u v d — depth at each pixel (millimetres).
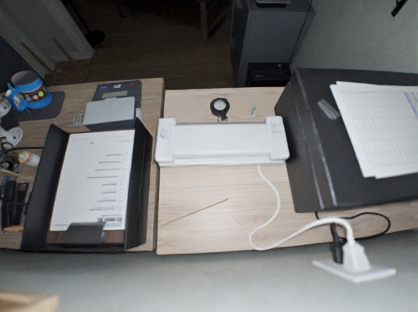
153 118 610
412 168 307
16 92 514
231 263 375
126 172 465
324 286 215
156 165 550
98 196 441
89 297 215
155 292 236
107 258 463
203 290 238
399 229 424
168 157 421
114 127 571
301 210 403
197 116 544
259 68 1192
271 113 550
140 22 1936
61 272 321
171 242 417
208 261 404
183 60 1707
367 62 656
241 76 1381
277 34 1047
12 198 462
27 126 598
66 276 298
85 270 343
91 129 565
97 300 207
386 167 308
